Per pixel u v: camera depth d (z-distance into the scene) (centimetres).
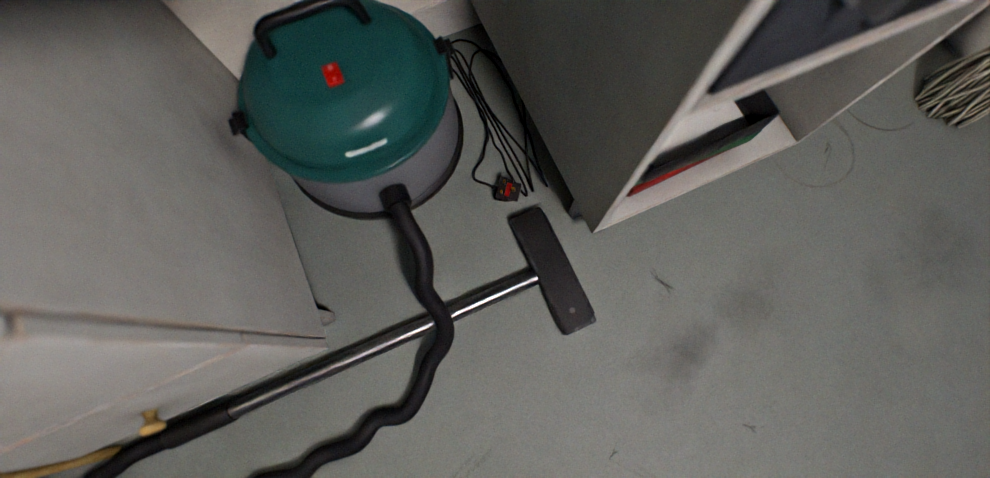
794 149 98.0
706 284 89.8
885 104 101.3
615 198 65.2
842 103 75.2
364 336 86.1
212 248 53.9
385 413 79.8
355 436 78.8
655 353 86.1
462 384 84.1
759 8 29.3
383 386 83.7
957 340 87.7
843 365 86.1
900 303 89.4
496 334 86.6
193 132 61.7
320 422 81.9
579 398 83.8
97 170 40.4
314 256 90.0
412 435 81.6
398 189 72.7
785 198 94.9
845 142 98.6
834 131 99.3
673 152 77.1
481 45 103.6
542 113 81.6
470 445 81.3
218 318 49.0
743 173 96.3
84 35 46.7
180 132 58.2
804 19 36.8
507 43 84.0
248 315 55.5
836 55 50.1
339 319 86.8
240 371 63.9
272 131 63.1
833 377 85.5
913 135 99.4
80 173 38.3
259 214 72.0
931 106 101.4
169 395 58.8
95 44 48.0
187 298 45.3
